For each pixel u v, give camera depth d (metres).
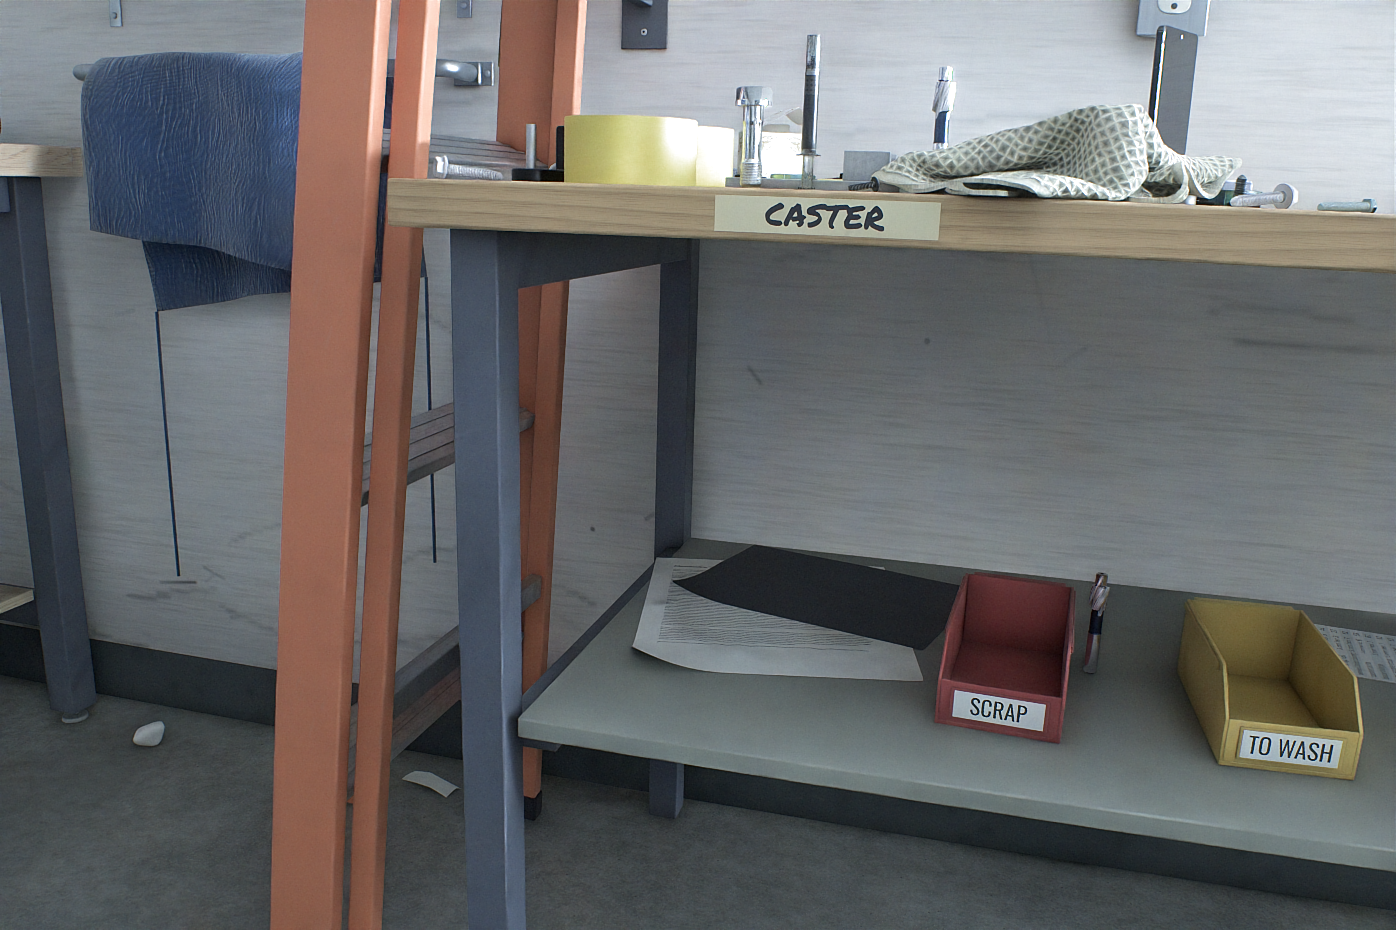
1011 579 1.090
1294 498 1.300
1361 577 1.300
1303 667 1.003
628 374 1.480
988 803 0.841
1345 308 1.240
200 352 1.648
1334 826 0.799
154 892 1.340
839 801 1.541
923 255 1.348
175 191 1.487
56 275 1.685
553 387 1.333
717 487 1.484
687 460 1.433
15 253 1.562
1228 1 1.201
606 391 1.494
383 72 0.916
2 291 1.584
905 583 1.289
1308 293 1.247
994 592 1.097
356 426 0.972
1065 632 1.083
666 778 1.536
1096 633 1.045
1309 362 1.263
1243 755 0.879
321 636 1.014
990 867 1.457
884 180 0.785
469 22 1.427
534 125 0.836
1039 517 1.383
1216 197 0.806
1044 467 1.368
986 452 1.382
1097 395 1.332
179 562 1.747
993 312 1.342
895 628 1.152
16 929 1.258
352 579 1.009
